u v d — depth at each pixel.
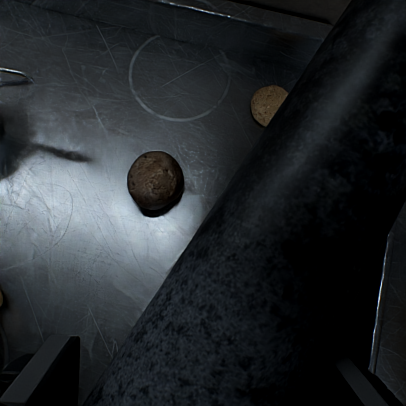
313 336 0.099
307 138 0.102
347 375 0.105
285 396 0.099
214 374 0.095
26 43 0.441
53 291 0.383
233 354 0.096
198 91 0.434
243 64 0.443
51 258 0.390
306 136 0.102
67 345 0.112
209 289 0.100
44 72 0.434
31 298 0.381
